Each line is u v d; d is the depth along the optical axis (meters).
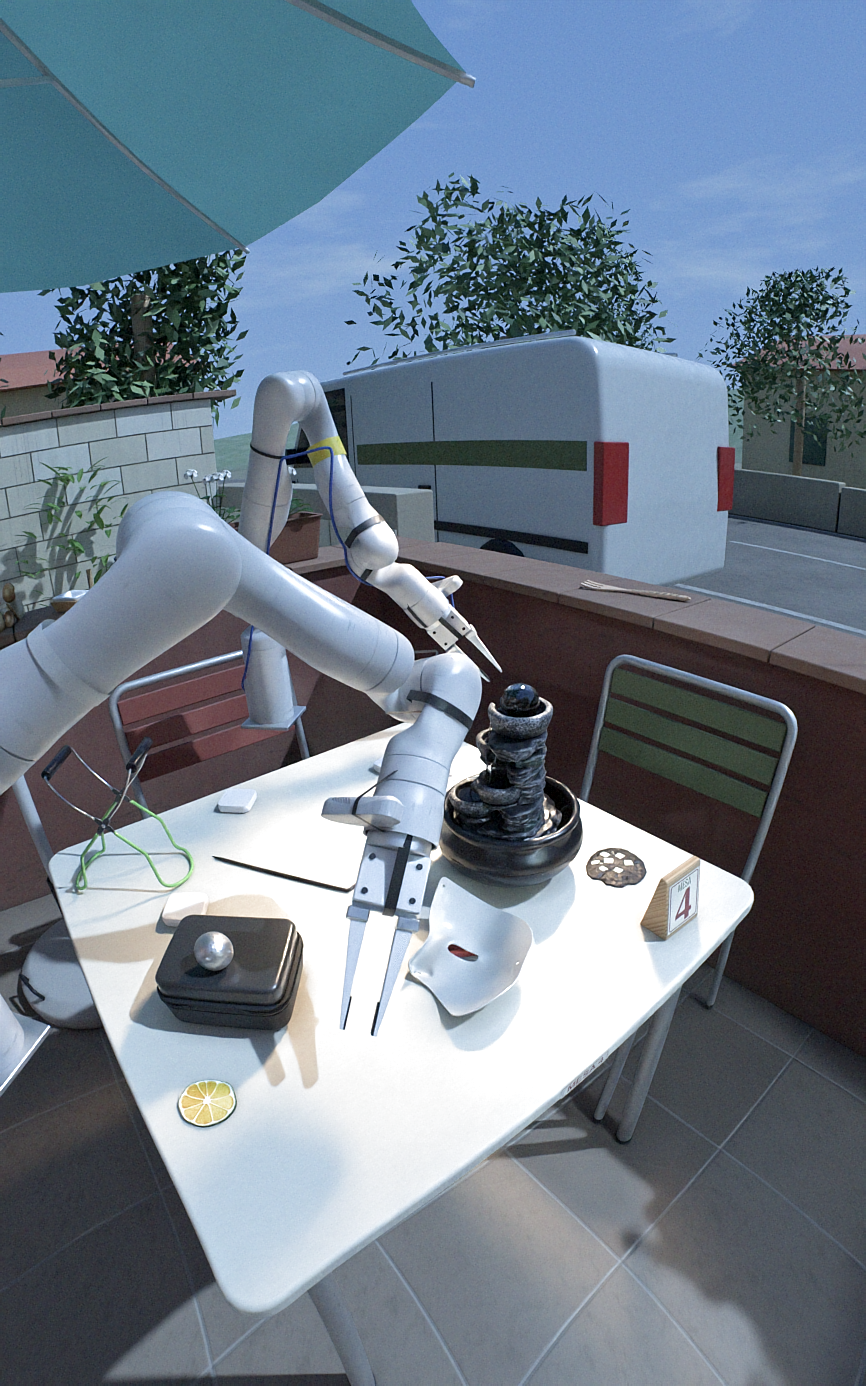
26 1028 0.587
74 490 3.608
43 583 3.673
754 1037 1.304
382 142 1.040
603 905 0.801
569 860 0.810
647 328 12.207
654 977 0.676
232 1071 0.574
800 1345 0.754
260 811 1.044
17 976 1.522
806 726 1.174
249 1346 0.778
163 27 0.873
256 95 0.965
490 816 0.836
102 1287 0.844
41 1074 1.230
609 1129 1.136
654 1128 1.122
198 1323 0.803
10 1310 0.819
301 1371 0.752
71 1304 0.824
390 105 0.943
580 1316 0.801
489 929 0.743
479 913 0.762
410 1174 0.470
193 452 4.026
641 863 0.869
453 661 0.641
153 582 0.407
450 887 0.772
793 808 1.243
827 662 1.111
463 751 1.216
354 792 1.093
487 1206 0.994
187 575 0.415
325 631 0.544
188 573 0.415
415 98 0.919
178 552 0.406
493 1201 1.004
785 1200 0.930
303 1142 0.500
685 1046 1.316
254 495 1.071
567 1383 0.732
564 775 1.834
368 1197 0.448
